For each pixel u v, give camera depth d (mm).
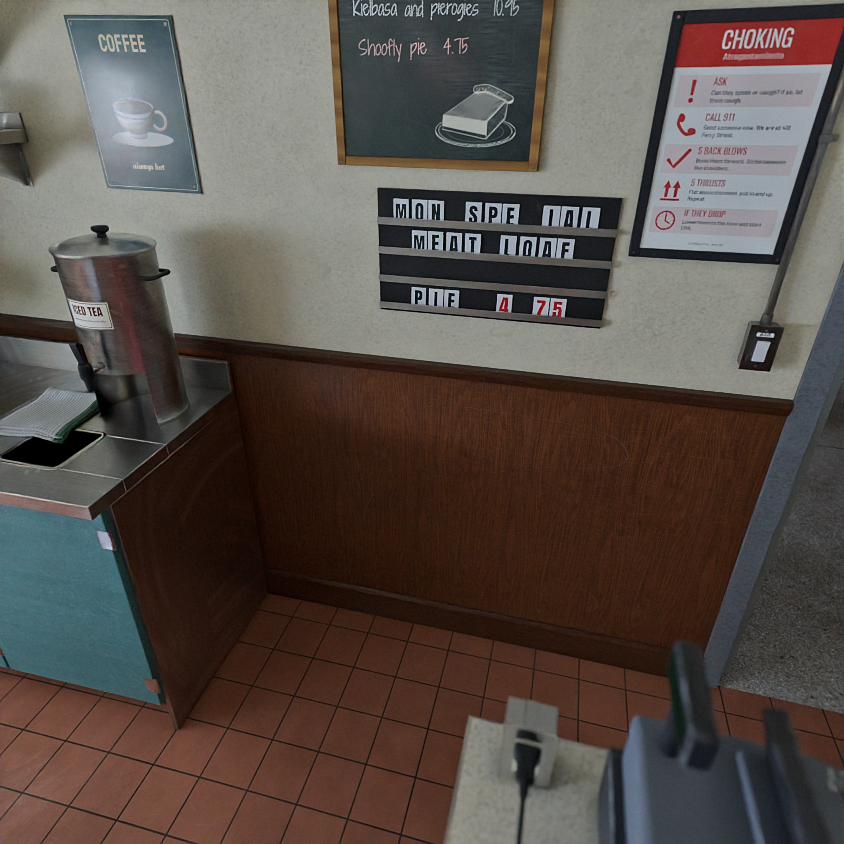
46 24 1524
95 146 1646
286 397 1887
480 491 1871
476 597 2092
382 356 1727
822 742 1838
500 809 792
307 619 2229
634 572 1869
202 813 1639
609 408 1630
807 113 1214
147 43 1478
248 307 1765
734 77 1215
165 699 1775
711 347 1486
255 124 1508
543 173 1394
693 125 1269
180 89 1510
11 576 1630
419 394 1759
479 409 1732
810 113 1213
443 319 1628
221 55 1451
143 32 1468
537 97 1311
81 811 1647
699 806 619
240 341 1822
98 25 1488
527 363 1627
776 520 1650
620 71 1266
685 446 1627
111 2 1460
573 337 1560
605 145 1336
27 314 1990
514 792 811
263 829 1604
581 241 1435
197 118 1538
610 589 1925
